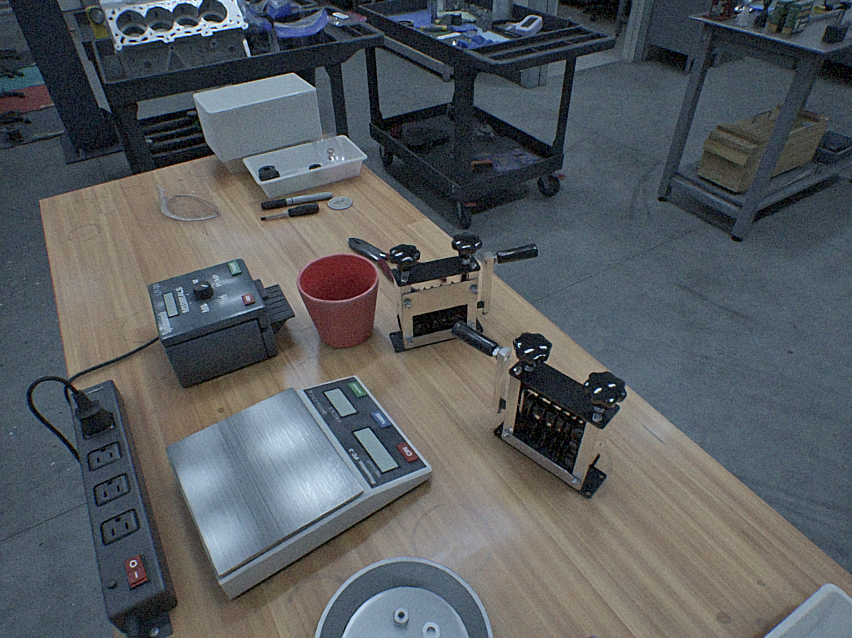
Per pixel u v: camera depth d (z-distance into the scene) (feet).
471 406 2.255
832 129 11.642
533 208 9.395
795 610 1.638
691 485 1.963
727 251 8.361
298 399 2.061
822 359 6.648
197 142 10.146
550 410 1.915
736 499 1.918
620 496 1.938
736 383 6.395
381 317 2.674
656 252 8.374
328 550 1.814
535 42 7.571
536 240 8.673
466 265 2.342
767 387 6.339
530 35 7.496
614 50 15.897
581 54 7.222
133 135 6.932
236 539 1.656
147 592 1.598
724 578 1.716
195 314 2.254
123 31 6.722
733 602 1.661
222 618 1.659
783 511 5.189
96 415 1.993
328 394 2.149
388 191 3.594
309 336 2.584
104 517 1.779
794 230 8.761
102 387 2.201
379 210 3.418
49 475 5.644
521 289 7.769
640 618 1.636
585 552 1.791
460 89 7.480
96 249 3.166
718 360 6.675
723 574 1.726
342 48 7.519
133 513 1.786
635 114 12.361
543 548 1.805
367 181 3.702
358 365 2.439
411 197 9.751
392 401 2.282
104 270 3.010
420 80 14.268
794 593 1.675
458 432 2.159
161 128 10.585
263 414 2.011
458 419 2.207
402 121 10.627
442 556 1.792
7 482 5.587
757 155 8.214
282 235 3.231
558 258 8.304
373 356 2.478
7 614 4.616
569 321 7.253
